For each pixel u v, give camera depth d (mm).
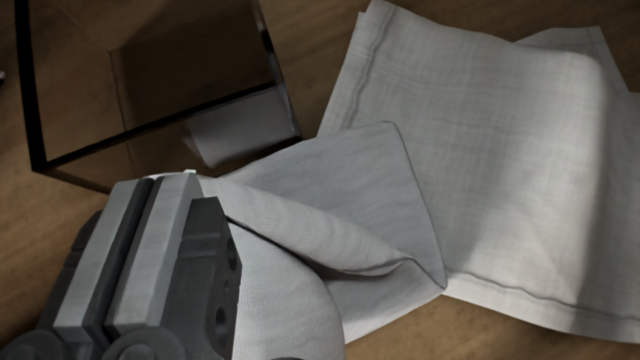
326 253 136
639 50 205
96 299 66
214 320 70
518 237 176
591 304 172
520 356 187
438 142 192
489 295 179
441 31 201
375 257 151
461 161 188
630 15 208
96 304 65
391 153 188
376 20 201
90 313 64
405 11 205
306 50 211
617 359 185
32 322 198
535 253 171
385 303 179
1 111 214
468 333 190
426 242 184
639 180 187
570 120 170
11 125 213
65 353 58
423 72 201
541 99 174
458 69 192
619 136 186
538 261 170
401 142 189
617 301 183
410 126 198
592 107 168
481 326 190
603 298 178
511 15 210
